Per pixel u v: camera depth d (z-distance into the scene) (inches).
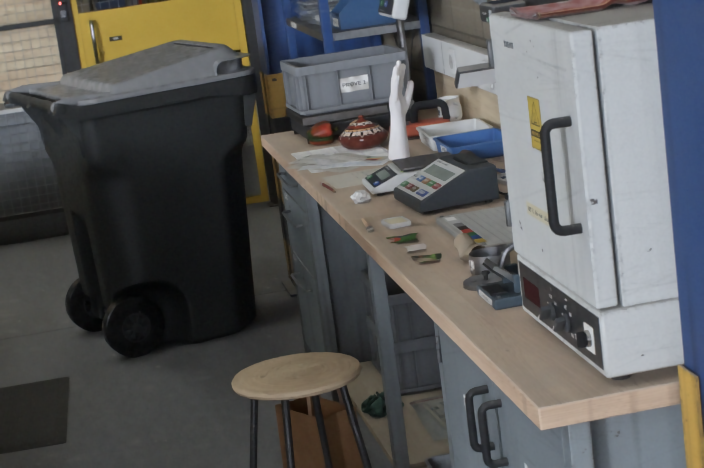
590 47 103.06
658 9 95.14
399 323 201.75
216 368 249.55
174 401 236.16
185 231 259.72
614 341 107.24
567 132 106.52
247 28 358.68
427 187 170.37
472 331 125.05
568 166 107.55
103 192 254.40
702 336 96.96
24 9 351.47
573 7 111.34
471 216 161.14
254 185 367.09
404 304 201.38
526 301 124.49
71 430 229.33
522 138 117.36
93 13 352.55
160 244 258.29
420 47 249.43
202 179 259.28
